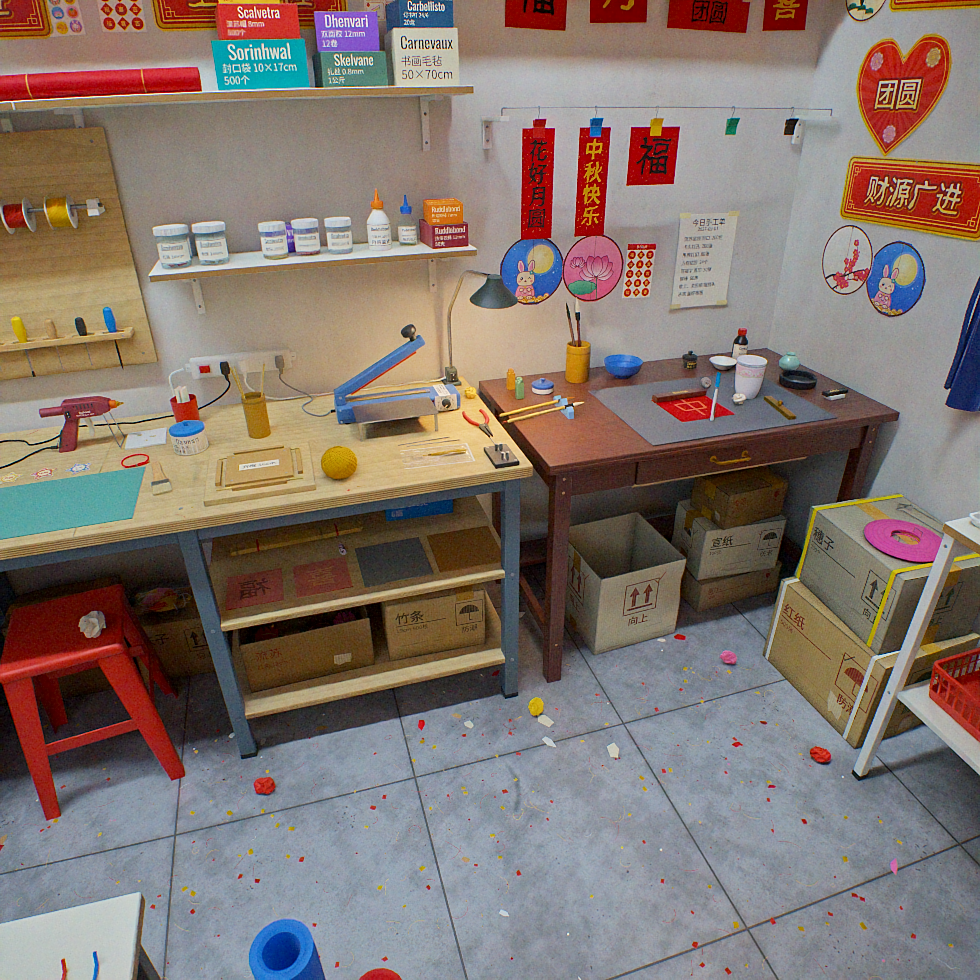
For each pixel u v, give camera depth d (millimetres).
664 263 2188
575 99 1875
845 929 1407
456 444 1718
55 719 1910
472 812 1682
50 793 1635
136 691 1636
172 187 1696
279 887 1515
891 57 1761
